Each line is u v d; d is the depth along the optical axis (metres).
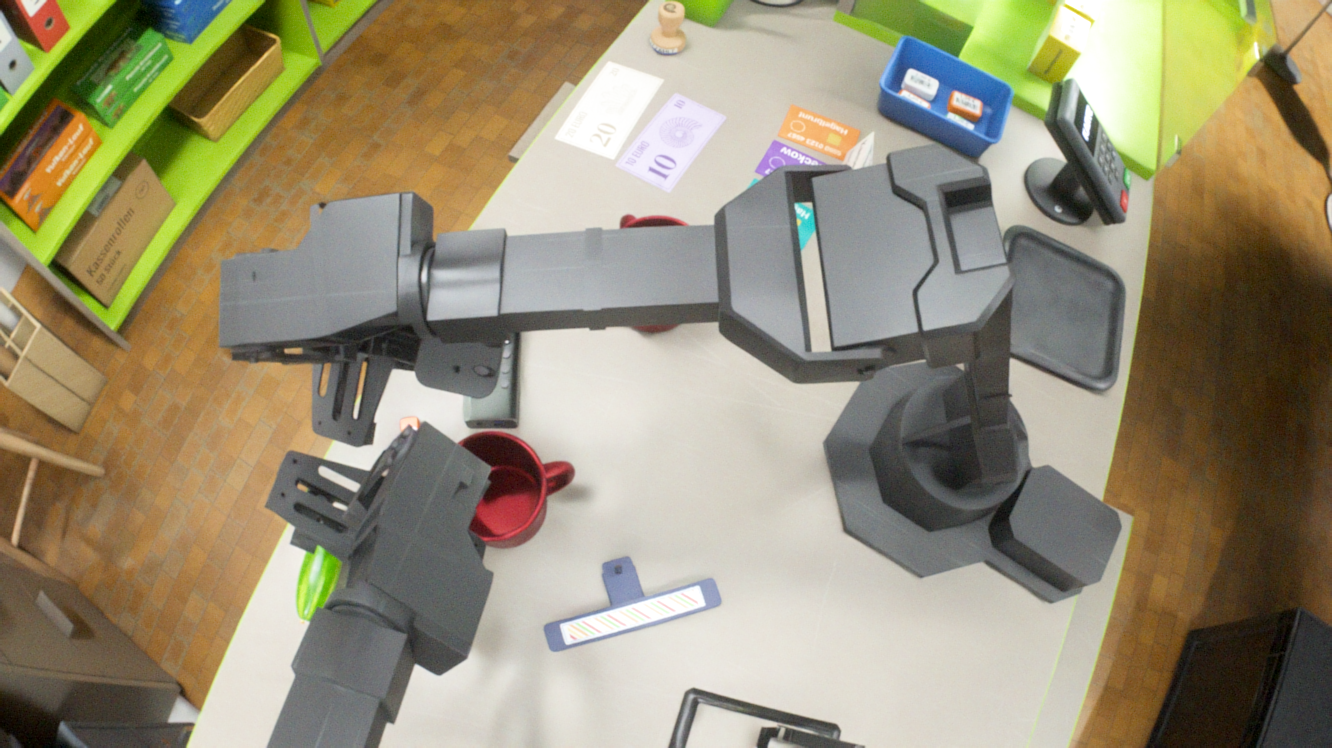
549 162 0.794
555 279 0.336
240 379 1.579
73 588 1.252
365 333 0.356
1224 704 1.390
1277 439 1.977
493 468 0.662
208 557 1.411
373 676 0.273
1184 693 1.565
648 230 0.348
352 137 1.874
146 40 1.286
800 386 0.740
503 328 0.337
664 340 0.736
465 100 1.970
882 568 0.684
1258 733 1.217
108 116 1.250
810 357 0.324
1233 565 1.793
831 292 0.338
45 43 0.922
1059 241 0.842
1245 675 1.380
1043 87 0.939
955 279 0.318
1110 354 0.801
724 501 0.687
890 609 0.671
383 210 0.323
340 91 1.928
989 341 0.397
